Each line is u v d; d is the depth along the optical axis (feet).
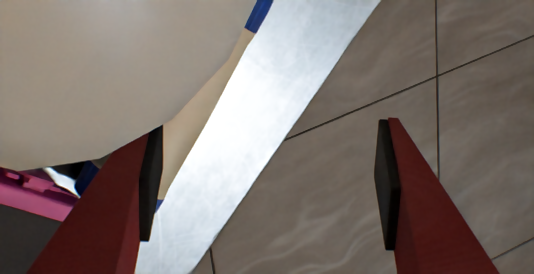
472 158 6.065
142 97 0.350
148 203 0.759
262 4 1.682
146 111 0.353
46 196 1.626
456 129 5.901
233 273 5.477
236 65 1.717
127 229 0.695
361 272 5.971
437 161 5.932
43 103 0.333
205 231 1.963
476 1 5.589
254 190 5.326
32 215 1.619
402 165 0.776
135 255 0.748
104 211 0.703
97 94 0.341
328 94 5.322
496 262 6.561
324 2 1.892
